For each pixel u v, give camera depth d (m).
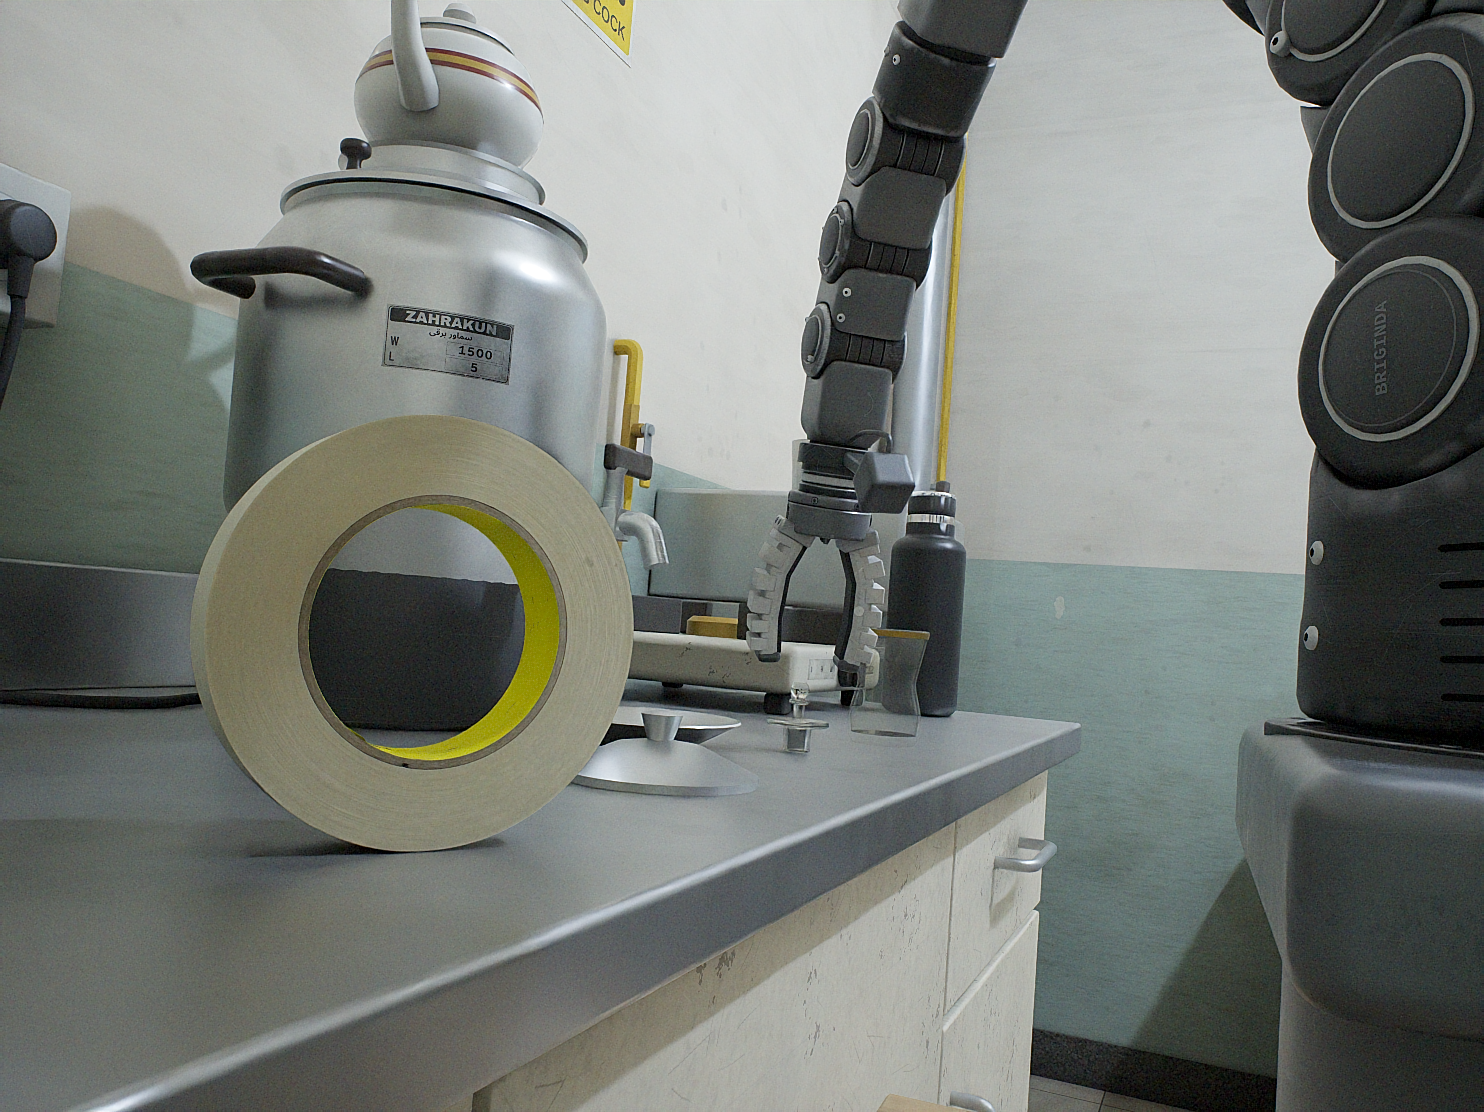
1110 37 2.684
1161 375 2.572
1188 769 2.478
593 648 0.368
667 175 1.444
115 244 0.751
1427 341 0.250
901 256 0.632
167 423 0.793
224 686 0.307
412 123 0.700
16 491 0.697
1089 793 2.555
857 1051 0.595
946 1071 0.792
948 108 0.581
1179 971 2.450
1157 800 2.498
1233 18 2.577
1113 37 2.681
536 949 0.259
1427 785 0.178
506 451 0.352
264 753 0.312
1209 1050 2.414
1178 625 2.511
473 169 0.693
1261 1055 2.375
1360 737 0.249
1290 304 2.478
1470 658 0.238
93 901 0.260
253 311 0.658
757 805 0.471
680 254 1.487
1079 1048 2.511
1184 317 2.564
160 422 0.787
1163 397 2.567
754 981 0.459
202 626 0.307
